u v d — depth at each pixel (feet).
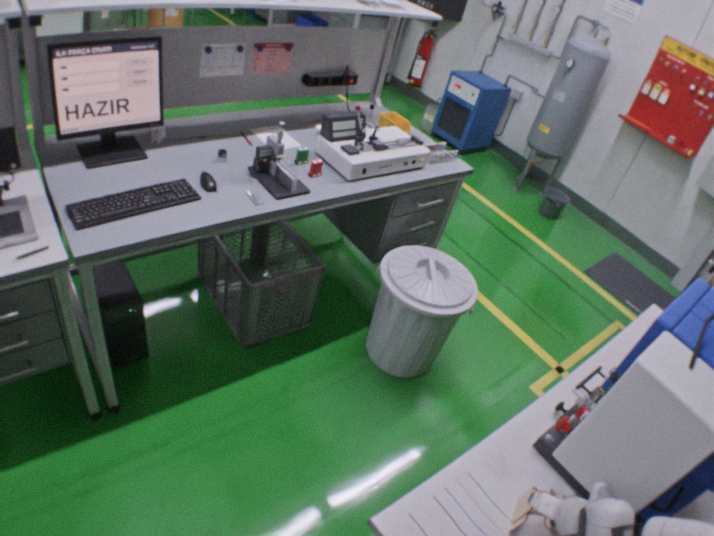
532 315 9.878
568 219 13.578
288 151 6.893
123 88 5.470
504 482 3.630
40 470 5.352
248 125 7.265
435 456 6.902
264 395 7.072
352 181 6.630
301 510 5.875
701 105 10.670
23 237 4.348
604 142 13.053
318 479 6.255
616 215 13.340
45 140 5.829
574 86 11.919
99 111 5.423
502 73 15.019
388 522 3.208
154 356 7.119
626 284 11.632
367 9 6.567
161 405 6.532
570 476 3.685
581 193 14.040
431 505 3.370
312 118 7.945
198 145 6.499
